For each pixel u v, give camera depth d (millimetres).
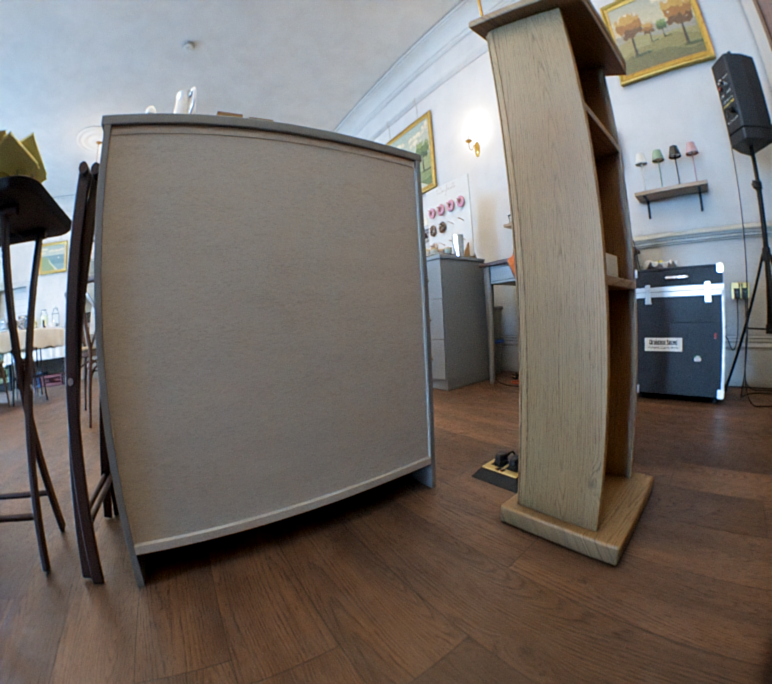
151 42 2468
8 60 1400
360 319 909
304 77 3841
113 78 2671
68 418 507
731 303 1349
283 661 448
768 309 954
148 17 2144
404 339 995
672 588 413
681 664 269
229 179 698
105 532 722
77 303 525
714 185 1352
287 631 515
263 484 755
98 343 529
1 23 995
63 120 2807
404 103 3991
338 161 862
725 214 1316
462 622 515
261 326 755
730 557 388
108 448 538
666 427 1121
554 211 663
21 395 533
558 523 677
